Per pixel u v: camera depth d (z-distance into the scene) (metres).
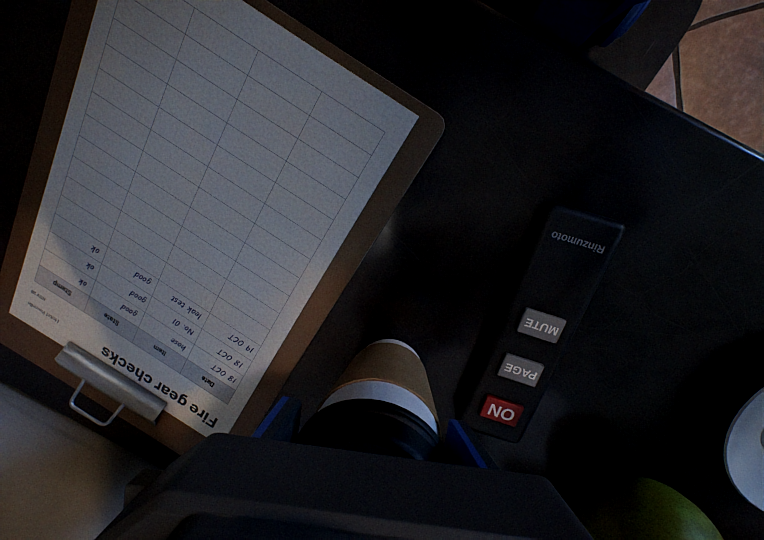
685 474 0.224
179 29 0.198
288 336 0.238
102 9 0.201
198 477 0.073
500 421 0.212
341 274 0.221
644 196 0.188
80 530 0.238
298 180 0.209
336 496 0.074
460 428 0.143
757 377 0.203
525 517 0.075
